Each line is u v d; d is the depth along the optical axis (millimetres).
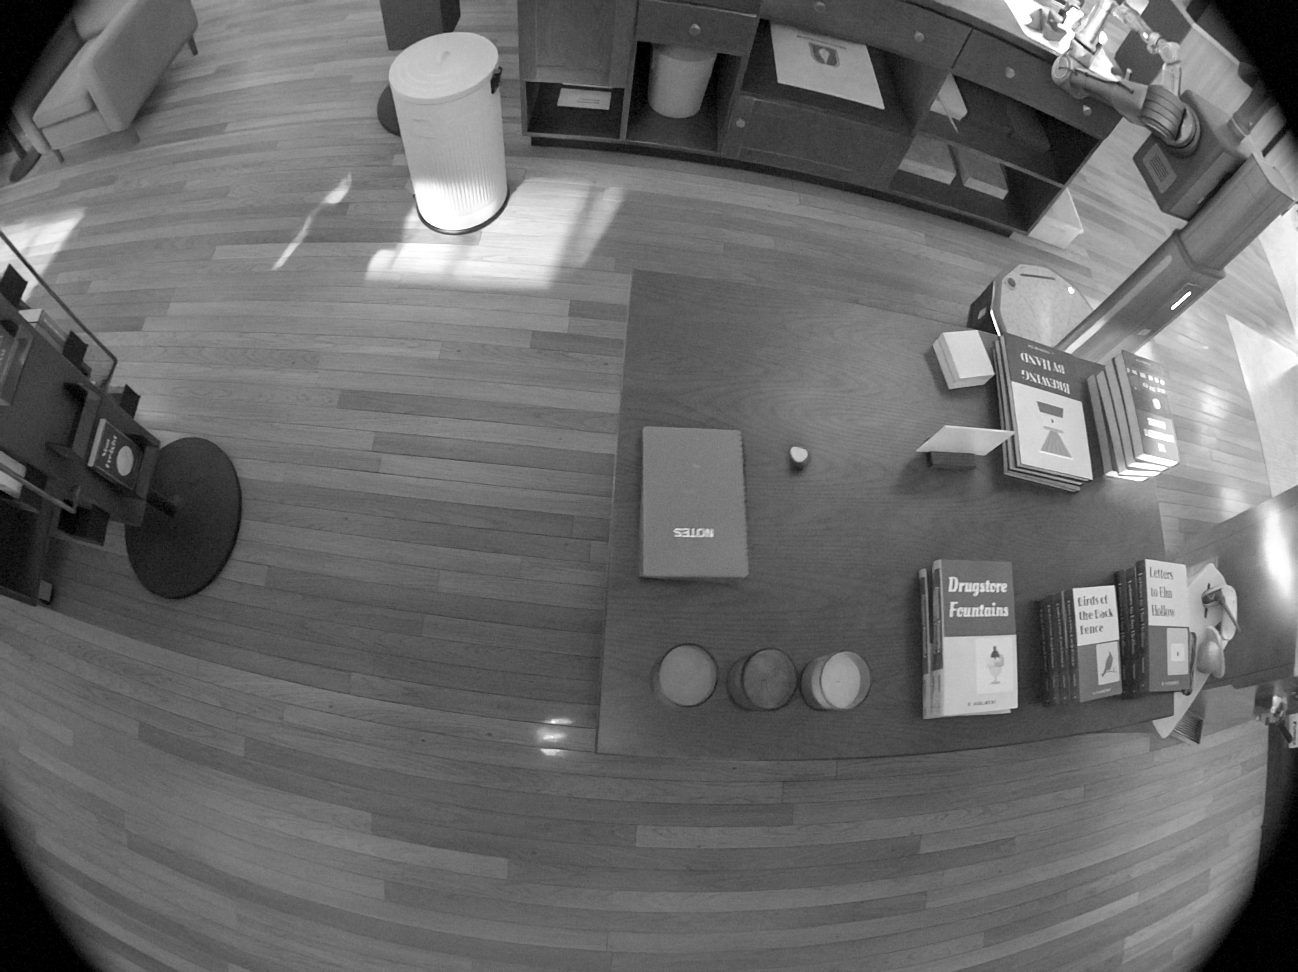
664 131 2062
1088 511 1060
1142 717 936
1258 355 2441
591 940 1378
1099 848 1537
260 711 1456
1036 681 942
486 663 1582
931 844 1527
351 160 2053
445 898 1370
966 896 1478
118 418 1132
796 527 984
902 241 2183
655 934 1398
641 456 994
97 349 1713
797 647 926
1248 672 1270
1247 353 2417
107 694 1376
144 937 1143
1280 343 2554
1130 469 1026
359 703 1506
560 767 1520
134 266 1833
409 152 1681
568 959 1352
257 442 1689
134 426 1202
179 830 1296
